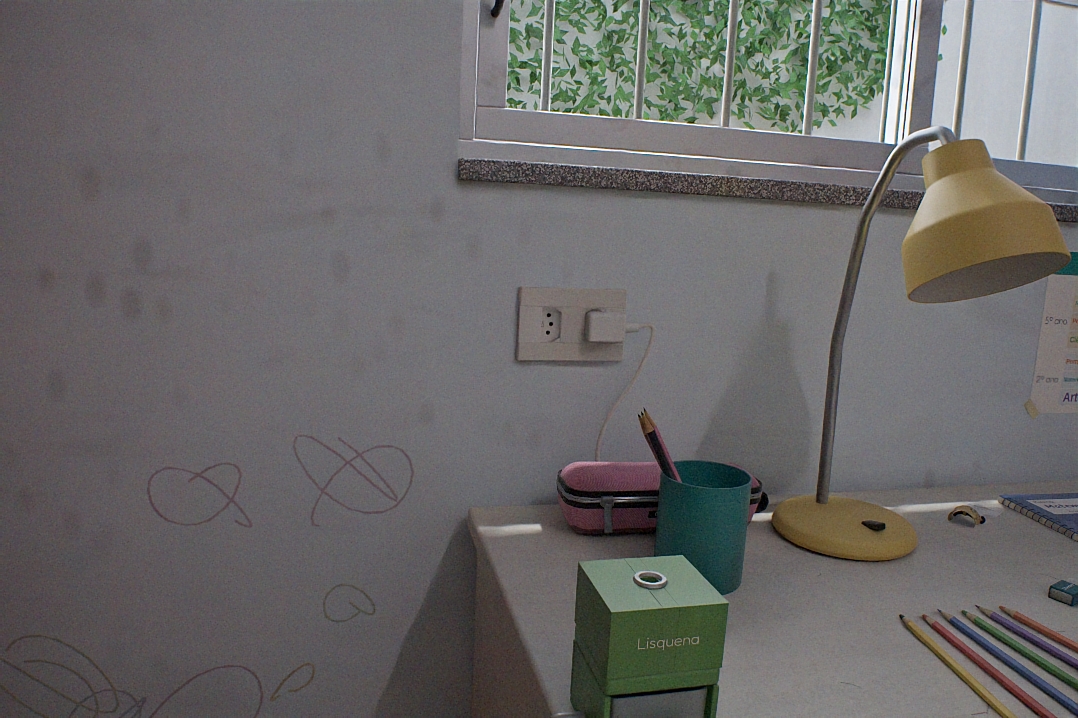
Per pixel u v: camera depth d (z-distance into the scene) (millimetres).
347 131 790
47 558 793
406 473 867
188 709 855
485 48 863
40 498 781
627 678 454
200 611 840
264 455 827
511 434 887
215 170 767
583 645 494
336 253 809
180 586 830
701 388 933
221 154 766
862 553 765
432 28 792
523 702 641
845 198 921
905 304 980
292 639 869
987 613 663
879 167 1002
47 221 739
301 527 850
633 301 894
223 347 798
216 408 807
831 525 801
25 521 781
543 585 692
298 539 851
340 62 777
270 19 755
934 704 535
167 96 745
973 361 1020
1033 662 592
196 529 824
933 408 1018
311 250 802
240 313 797
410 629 900
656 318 904
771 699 536
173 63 742
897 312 979
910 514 909
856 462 1003
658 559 516
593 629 475
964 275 739
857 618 656
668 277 899
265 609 856
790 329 947
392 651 900
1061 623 656
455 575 901
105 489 795
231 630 851
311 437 835
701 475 747
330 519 856
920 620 655
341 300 818
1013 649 611
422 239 827
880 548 767
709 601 461
